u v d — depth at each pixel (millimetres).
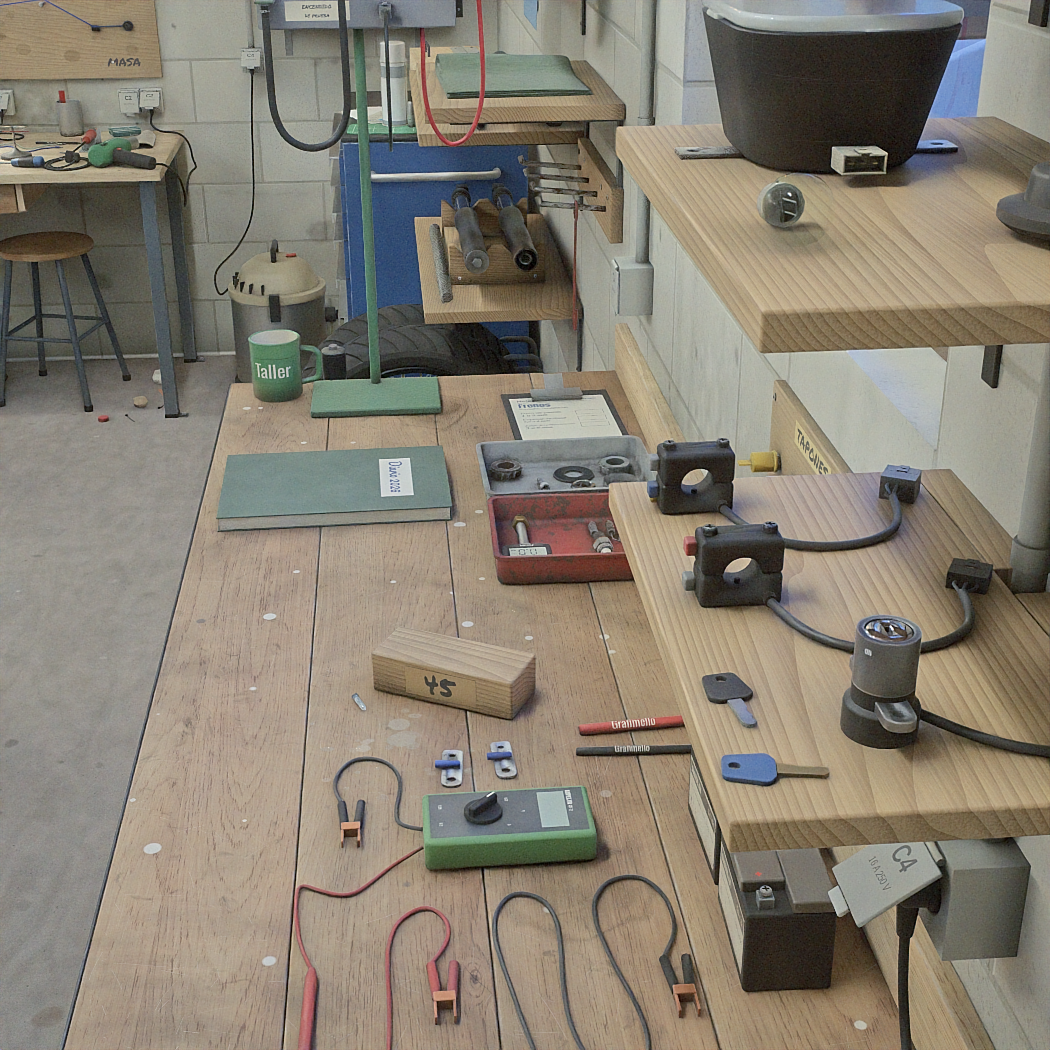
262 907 1285
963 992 1075
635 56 2310
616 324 2492
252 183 5119
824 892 1166
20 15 4818
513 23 4405
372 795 1431
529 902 1289
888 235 694
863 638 731
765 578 870
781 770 722
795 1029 1154
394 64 3796
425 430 2283
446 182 3806
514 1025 1159
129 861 1343
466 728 1536
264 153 5082
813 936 1169
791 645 836
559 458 2147
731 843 695
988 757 736
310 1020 1150
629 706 1571
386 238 3851
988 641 839
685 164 838
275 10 2148
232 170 5096
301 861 1341
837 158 784
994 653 827
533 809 1350
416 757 1488
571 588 1812
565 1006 1171
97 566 3847
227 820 1397
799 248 674
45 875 2726
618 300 2243
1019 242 680
